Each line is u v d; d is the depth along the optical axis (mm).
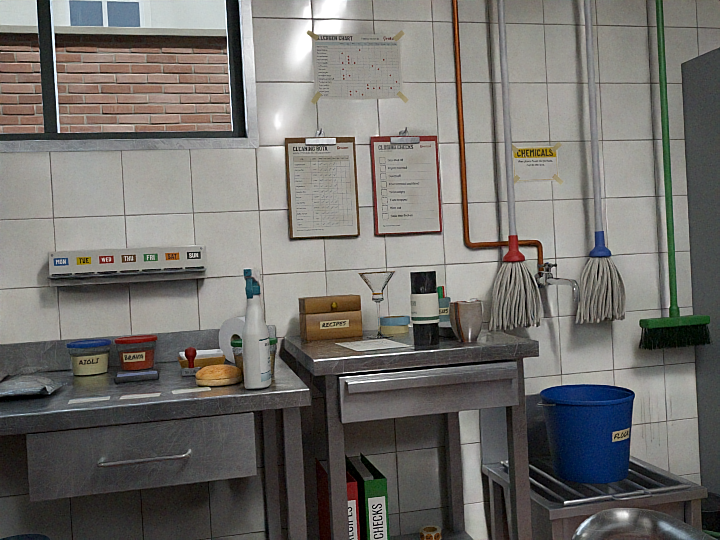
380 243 2348
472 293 2418
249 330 1606
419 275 1842
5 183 2099
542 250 2450
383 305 2350
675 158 2588
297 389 1586
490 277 2432
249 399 1561
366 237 2337
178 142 2205
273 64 2270
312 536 2226
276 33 2272
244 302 2251
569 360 2496
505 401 1802
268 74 2266
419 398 1753
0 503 2097
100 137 2241
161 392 1638
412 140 2346
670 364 2587
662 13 2424
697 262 2560
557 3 2485
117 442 1512
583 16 2507
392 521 2357
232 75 2330
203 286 2223
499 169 2438
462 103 2389
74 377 1957
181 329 2209
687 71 2557
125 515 2173
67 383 1853
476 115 2420
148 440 1526
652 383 2568
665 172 2434
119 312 2169
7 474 2101
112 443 1510
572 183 2498
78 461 1495
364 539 1922
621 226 2540
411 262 2370
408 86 2368
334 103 2313
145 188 2185
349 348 1868
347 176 2306
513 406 1834
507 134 2300
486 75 2428
